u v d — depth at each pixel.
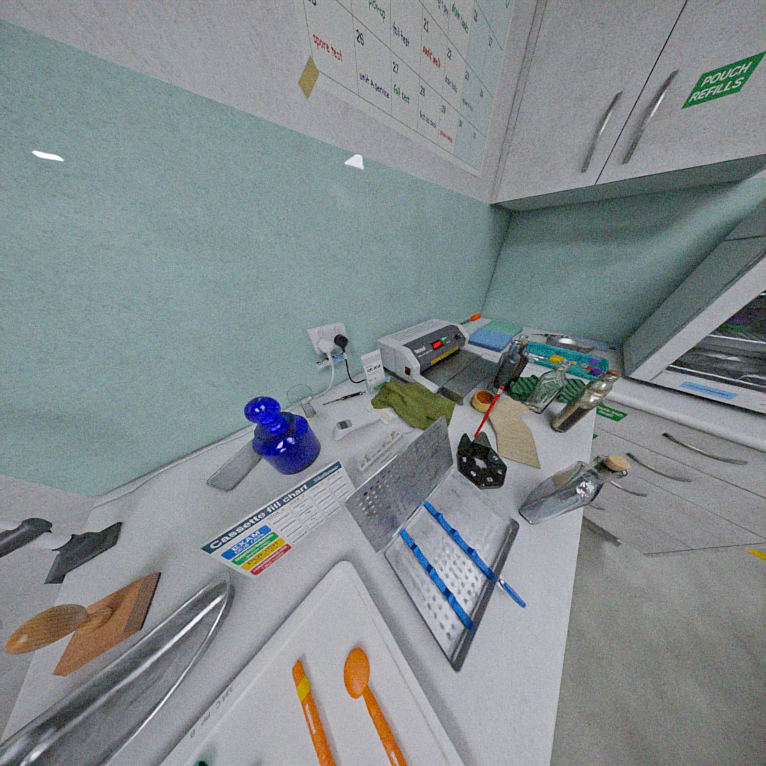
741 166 0.477
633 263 0.776
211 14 0.228
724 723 0.567
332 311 0.520
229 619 0.235
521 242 0.999
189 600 0.227
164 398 0.359
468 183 0.662
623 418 0.627
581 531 0.962
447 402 0.563
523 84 0.598
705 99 0.432
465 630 0.225
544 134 0.614
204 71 0.241
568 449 0.432
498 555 0.281
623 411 0.619
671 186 0.615
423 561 0.269
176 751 0.163
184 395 0.378
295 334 0.478
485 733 0.177
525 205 0.832
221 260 0.326
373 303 0.608
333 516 0.323
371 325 0.648
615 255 0.799
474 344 0.928
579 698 0.602
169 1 0.209
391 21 0.338
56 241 0.224
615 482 0.740
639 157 0.519
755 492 0.500
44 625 0.180
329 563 0.276
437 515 0.311
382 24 0.332
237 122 0.273
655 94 0.467
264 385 0.483
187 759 0.167
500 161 0.716
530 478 0.378
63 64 0.187
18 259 0.214
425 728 0.178
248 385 0.456
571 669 0.644
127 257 0.262
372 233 0.495
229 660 0.211
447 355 0.696
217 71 0.247
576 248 0.869
